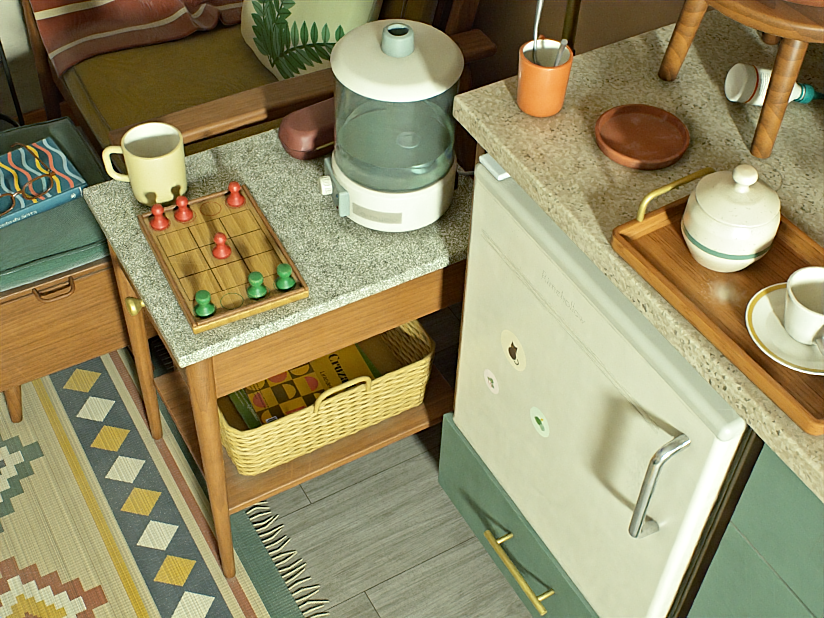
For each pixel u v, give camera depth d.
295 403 1.834
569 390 1.283
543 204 1.170
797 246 1.098
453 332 2.192
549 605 1.608
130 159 1.494
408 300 1.572
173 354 1.394
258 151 1.646
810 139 1.223
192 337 1.397
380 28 1.429
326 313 1.498
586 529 1.379
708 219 1.032
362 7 1.812
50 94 2.304
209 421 1.506
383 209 1.486
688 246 1.072
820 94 1.261
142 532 1.868
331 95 1.760
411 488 1.946
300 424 1.709
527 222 1.227
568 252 1.189
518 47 2.026
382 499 1.929
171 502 1.909
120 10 2.147
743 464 1.115
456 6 1.876
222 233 1.459
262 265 1.469
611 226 1.121
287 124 1.611
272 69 2.016
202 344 1.390
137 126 1.531
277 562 1.842
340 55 1.390
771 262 1.085
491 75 2.149
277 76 2.010
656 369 1.101
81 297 1.854
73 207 1.847
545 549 1.554
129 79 2.030
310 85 1.760
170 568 1.825
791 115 1.251
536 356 1.327
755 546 1.082
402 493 1.938
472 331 1.466
